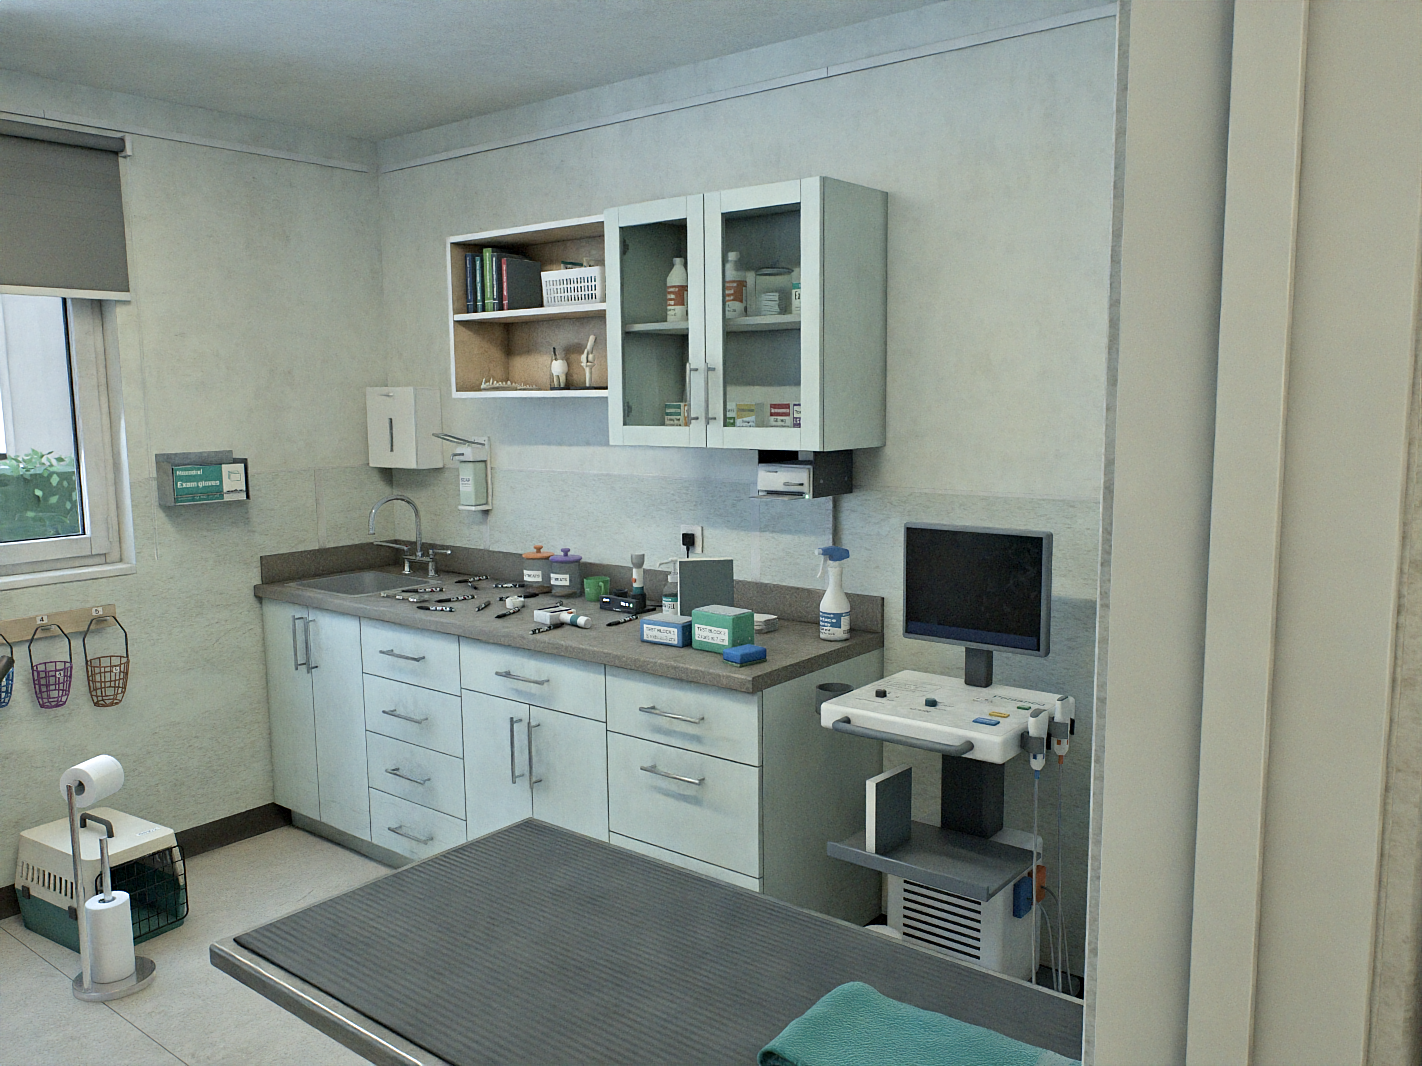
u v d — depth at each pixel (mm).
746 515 3343
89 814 3364
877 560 3078
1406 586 479
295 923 1614
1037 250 2708
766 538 3306
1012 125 2714
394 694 3564
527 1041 1313
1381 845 495
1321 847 497
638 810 2936
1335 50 461
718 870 2783
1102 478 561
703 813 2794
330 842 3997
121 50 3108
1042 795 2849
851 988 1360
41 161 3360
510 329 3890
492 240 3645
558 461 3822
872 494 3066
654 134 3408
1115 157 540
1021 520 2806
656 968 1477
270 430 4004
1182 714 528
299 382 4078
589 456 3727
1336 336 472
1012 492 2812
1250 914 509
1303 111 471
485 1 2752
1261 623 493
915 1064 1223
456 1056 1285
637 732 2908
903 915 2716
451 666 3365
